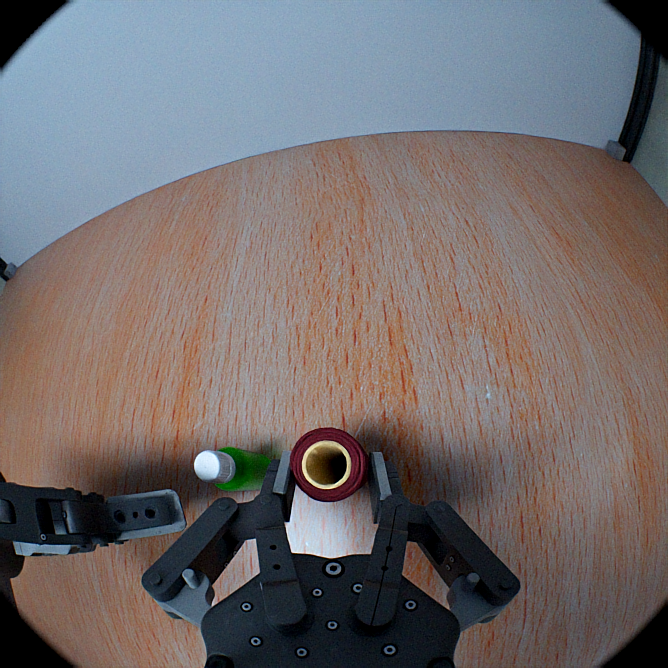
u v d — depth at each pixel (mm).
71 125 309
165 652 139
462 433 229
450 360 260
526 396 233
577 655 78
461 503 202
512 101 380
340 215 368
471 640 136
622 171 378
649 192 344
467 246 318
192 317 325
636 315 243
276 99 392
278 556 82
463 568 81
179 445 255
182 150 446
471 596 70
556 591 140
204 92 355
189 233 403
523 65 305
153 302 348
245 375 282
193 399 277
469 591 72
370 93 395
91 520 78
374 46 316
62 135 316
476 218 338
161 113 367
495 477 206
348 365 272
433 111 423
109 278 395
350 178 406
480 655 124
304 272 330
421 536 109
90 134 347
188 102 364
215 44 281
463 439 226
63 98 248
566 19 174
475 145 425
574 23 173
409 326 282
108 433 269
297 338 293
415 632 56
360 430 244
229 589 186
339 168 423
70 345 344
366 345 279
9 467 254
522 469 204
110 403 287
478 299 285
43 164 347
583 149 416
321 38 301
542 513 182
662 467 158
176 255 384
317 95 394
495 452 216
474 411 236
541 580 151
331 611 65
